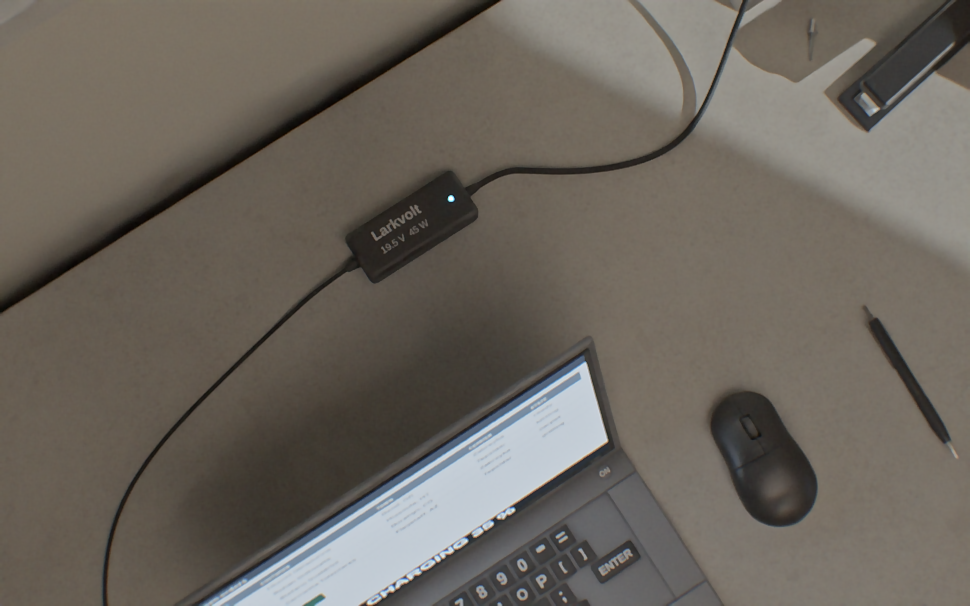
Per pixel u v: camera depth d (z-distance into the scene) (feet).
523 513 3.804
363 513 3.202
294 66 3.881
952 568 3.823
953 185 4.046
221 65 3.572
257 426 3.913
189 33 3.291
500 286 3.991
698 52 4.131
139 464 3.892
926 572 3.821
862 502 3.862
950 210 4.031
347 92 4.340
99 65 3.155
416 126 4.088
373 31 4.004
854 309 3.973
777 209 4.033
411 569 3.642
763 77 4.114
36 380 3.941
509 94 4.107
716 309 3.975
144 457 3.896
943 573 3.820
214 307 3.982
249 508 3.867
